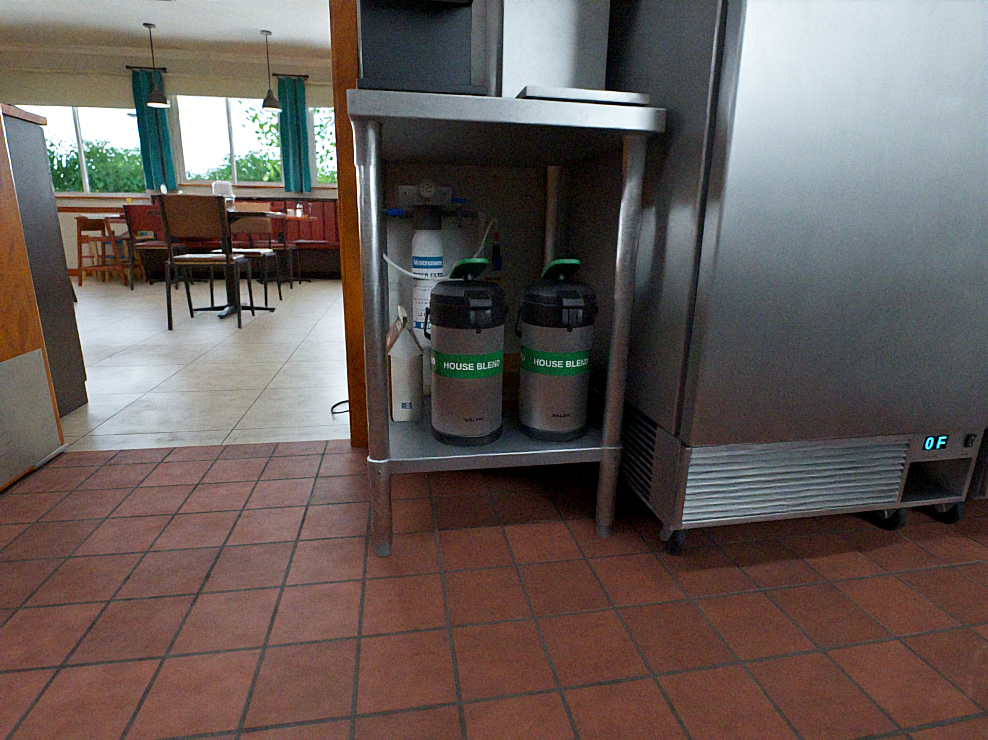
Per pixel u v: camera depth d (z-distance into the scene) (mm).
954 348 952
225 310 3846
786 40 756
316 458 1540
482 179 1498
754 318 863
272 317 3839
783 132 790
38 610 909
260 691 764
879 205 850
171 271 6220
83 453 1537
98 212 6355
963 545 1153
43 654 816
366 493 1345
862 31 772
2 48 5755
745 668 821
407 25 1025
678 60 908
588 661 832
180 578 1005
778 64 763
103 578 998
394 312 1551
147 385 2193
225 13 4973
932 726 720
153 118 6094
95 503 1265
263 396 2083
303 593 974
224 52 6128
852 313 894
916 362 945
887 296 898
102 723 705
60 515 1208
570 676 803
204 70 6177
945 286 914
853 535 1190
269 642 856
